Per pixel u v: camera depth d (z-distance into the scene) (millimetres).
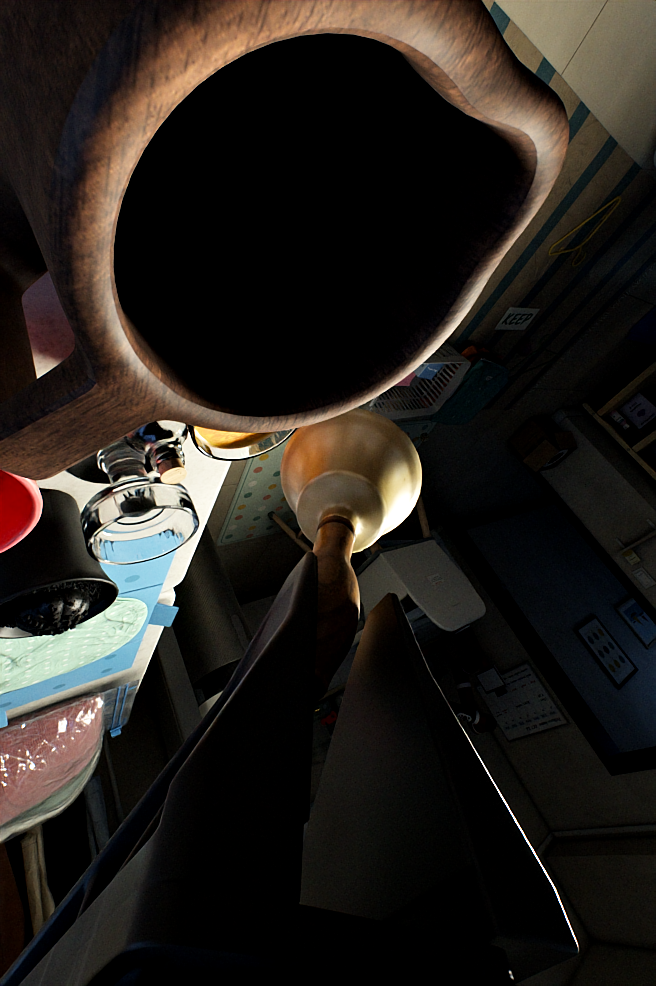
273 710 77
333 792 115
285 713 78
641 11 1046
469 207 114
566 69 1068
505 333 1879
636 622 4458
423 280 132
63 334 260
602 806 3082
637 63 1147
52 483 352
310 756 74
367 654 130
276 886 56
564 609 4088
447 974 62
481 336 1814
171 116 195
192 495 458
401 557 1818
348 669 2995
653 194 1588
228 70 192
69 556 324
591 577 4632
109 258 80
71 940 62
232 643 1435
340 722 126
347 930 58
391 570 1743
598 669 3777
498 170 105
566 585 4341
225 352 149
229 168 208
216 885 53
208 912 51
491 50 75
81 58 61
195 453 405
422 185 125
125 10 58
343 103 151
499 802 92
